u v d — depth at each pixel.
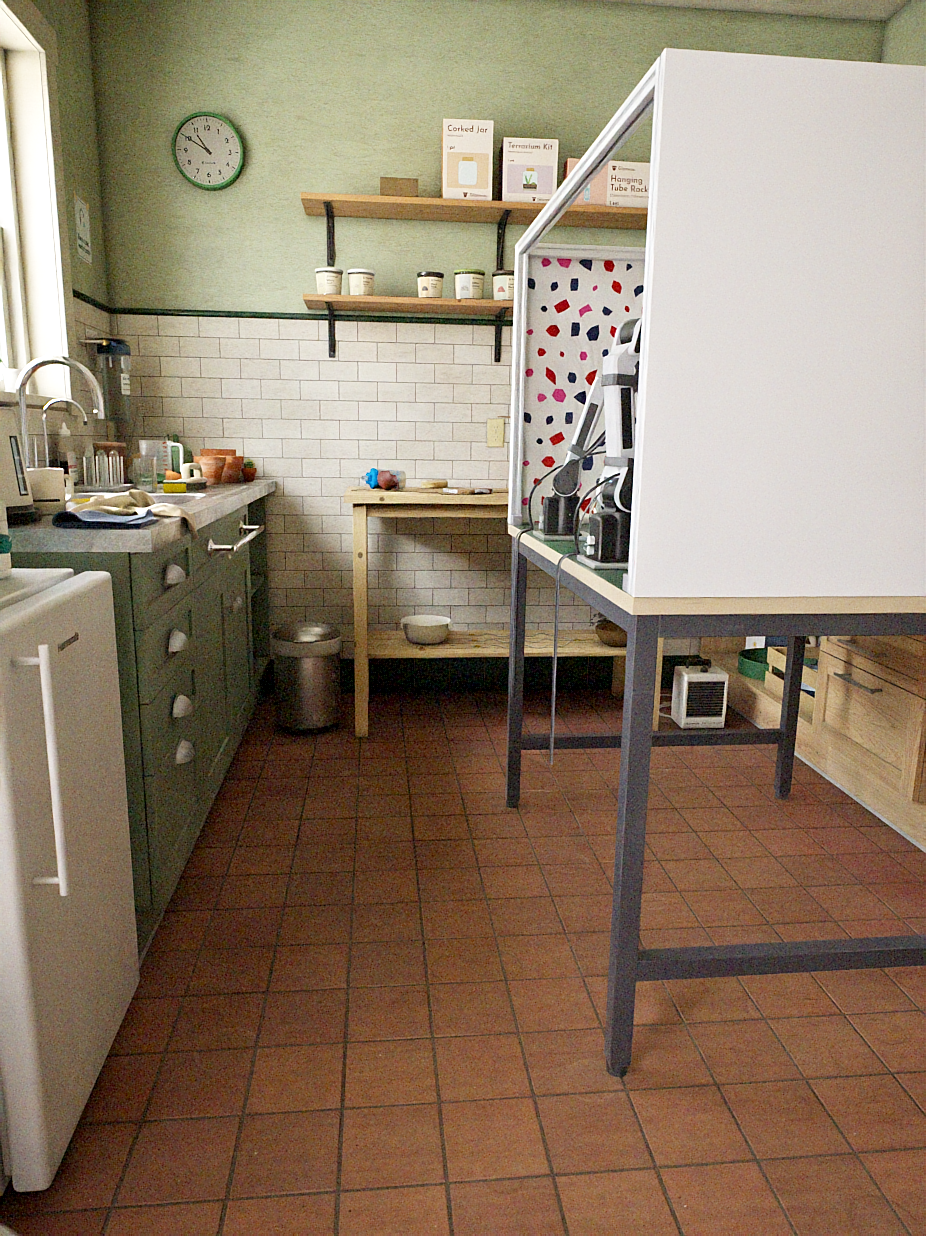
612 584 1.400
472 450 3.532
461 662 3.712
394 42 3.194
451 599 3.652
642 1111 1.402
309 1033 1.574
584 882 2.131
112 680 1.481
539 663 3.749
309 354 3.388
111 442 3.017
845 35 3.352
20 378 2.168
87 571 1.471
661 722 3.370
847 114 1.175
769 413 1.249
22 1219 1.191
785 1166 1.300
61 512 1.542
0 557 1.330
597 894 2.079
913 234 1.219
